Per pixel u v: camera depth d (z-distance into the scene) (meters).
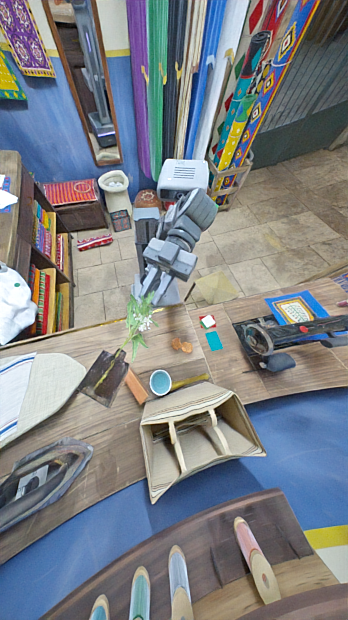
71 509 0.533
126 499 0.508
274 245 2.086
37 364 0.633
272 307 0.893
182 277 0.328
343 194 2.413
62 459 0.534
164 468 0.426
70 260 1.900
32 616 0.391
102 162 1.994
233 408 0.461
